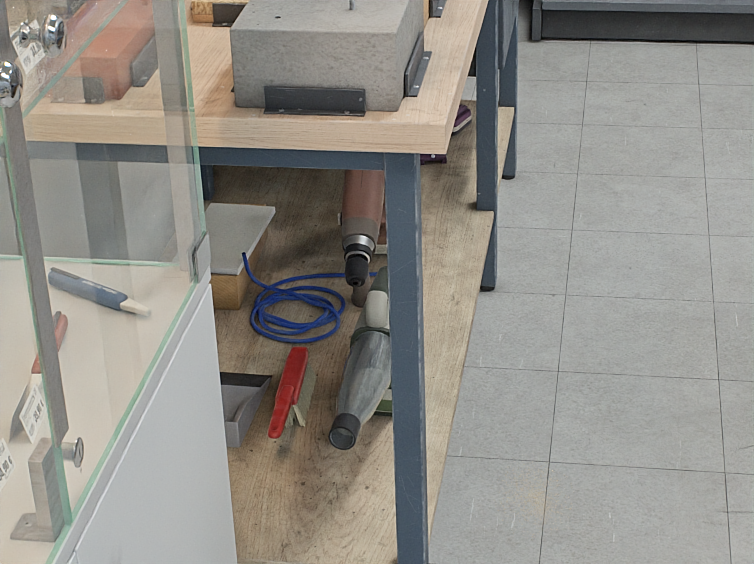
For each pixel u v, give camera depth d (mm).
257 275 3006
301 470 2443
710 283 3305
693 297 3256
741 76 4315
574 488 2693
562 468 2745
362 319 2505
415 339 2039
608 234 3517
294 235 3148
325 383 2661
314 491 2394
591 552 2541
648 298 3258
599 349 3088
